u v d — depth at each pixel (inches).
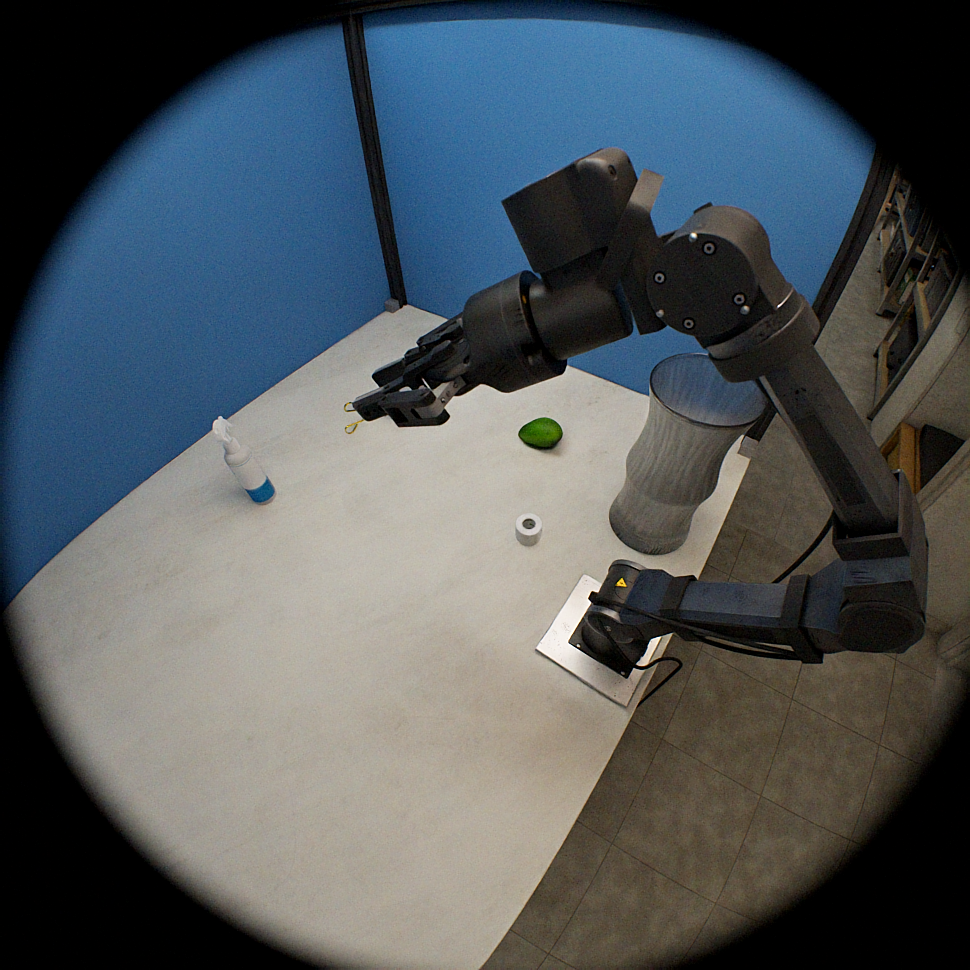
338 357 42.56
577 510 31.01
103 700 22.96
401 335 44.59
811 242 23.56
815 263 24.18
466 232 37.48
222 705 23.20
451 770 21.41
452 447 34.93
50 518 27.83
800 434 9.83
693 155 24.12
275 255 34.35
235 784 20.74
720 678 55.04
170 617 26.38
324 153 33.25
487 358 11.61
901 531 9.56
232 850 18.79
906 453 63.16
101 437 29.09
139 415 30.91
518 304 10.82
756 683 54.39
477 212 35.47
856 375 92.93
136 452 31.88
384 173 37.64
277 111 28.40
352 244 40.04
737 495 72.92
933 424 64.53
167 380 31.63
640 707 53.32
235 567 28.61
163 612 26.58
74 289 23.41
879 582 10.35
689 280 8.58
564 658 24.44
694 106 22.20
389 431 36.14
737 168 23.25
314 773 21.24
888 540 9.76
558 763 21.53
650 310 9.95
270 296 35.76
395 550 29.28
